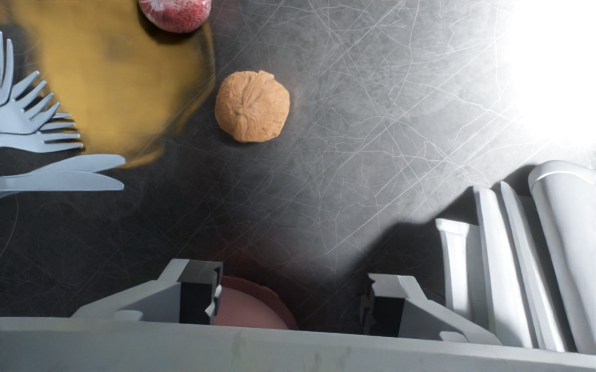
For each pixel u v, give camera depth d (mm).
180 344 78
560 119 243
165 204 297
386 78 251
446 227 223
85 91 281
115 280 321
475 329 107
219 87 268
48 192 309
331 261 289
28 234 321
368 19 244
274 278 300
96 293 327
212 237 298
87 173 290
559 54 234
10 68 261
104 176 289
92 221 310
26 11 274
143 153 289
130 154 291
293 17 250
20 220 319
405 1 238
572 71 235
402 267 282
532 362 84
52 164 299
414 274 282
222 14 256
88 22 270
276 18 251
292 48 255
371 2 241
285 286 300
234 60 262
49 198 310
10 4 275
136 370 71
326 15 247
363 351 81
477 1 233
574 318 156
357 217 277
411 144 259
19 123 286
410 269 282
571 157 247
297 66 257
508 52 237
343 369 76
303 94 261
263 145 274
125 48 269
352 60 251
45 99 263
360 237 281
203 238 300
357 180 271
